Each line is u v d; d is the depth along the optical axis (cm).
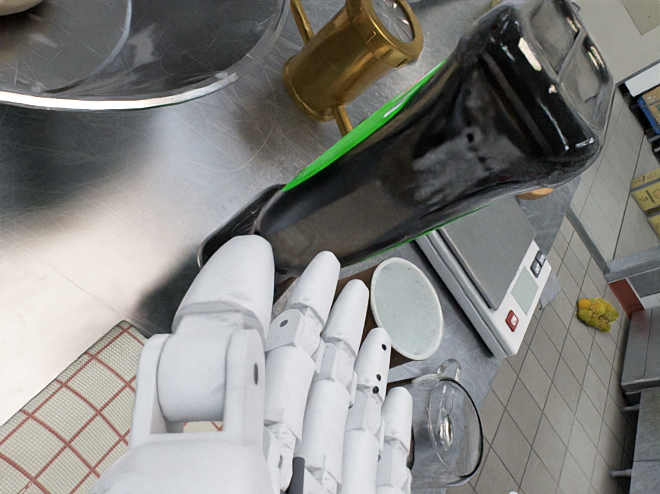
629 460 256.1
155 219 36.6
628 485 246.4
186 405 6.5
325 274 17.0
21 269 29.8
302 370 14.1
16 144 32.2
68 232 32.3
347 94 49.4
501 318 56.1
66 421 27.5
